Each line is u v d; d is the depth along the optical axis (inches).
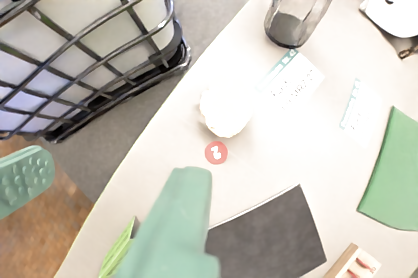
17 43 16.60
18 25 14.99
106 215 12.27
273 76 11.92
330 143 11.46
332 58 11.75
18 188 1.98
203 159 12.02
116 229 12.16
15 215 52.01
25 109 28.83
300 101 11.71
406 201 10.27
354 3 11.81
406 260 10.31
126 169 12.34
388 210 10.38
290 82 11.82
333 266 10.68
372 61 11.45
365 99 11.32
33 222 51.18
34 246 50.69
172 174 2.13
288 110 11.77
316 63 11.82
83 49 24.13
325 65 11.76
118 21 23.95
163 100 49.71
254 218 11.18
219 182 11.87
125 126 50.08
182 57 46.13
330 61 11.75
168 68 45.05
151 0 24.16
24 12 14.26
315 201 11.32
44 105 29.75
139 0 20.69
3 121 26.92
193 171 2.17
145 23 27.49
